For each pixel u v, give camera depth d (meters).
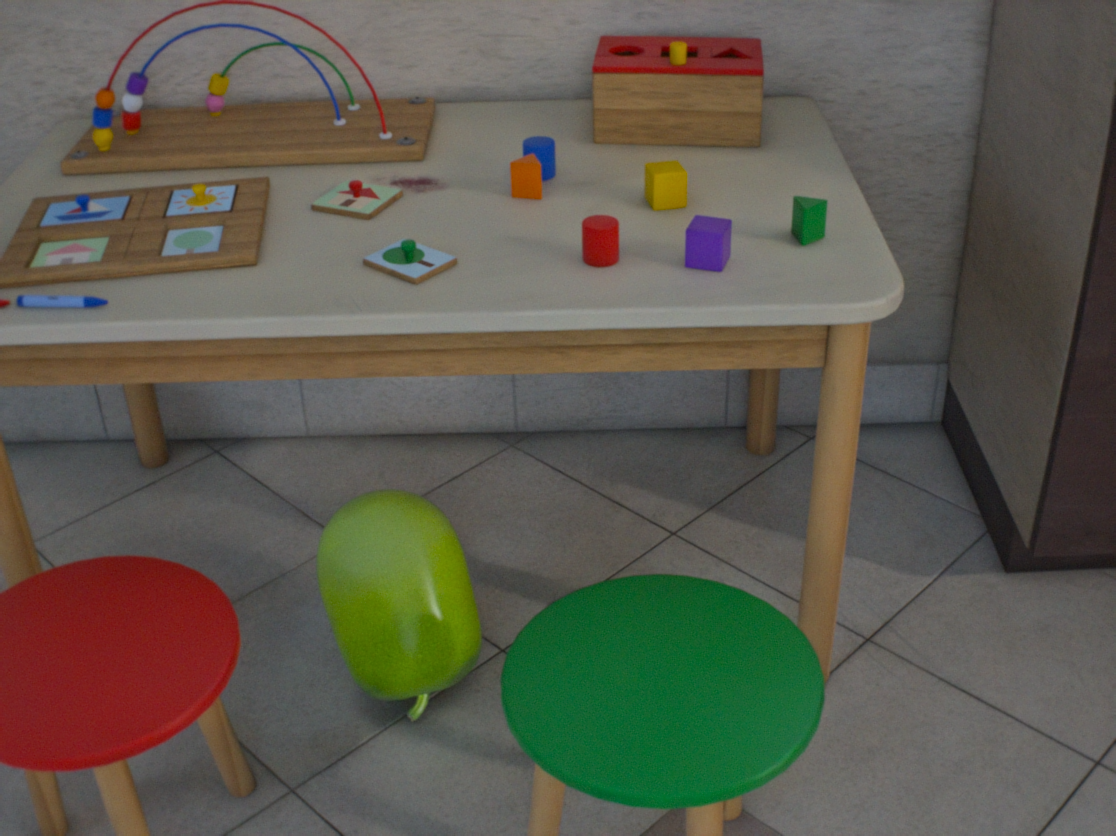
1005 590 1.601
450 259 1.252
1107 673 1.471
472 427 1.911
